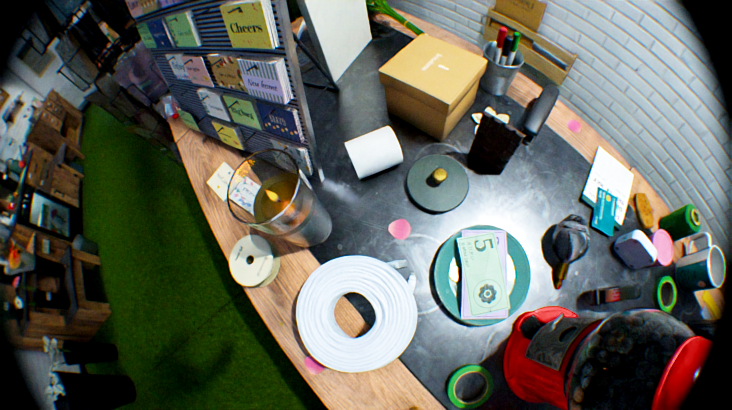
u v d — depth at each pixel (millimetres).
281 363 1184
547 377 214
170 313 1381
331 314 357
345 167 478
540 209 384
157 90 626
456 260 379
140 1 274
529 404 275
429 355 339
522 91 475
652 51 485
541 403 270
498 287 336
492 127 342
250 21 237
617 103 784
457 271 371
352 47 555
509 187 408
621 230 333
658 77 525
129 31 551
